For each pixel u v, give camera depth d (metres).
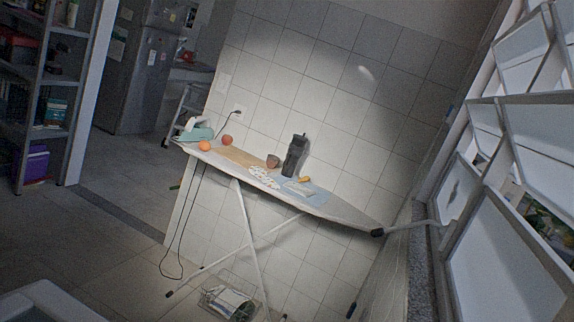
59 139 2.687
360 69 1.931
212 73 5.367
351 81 1.955
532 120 0.594
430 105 1.848
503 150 0.783
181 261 2.429
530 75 0.967
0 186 2.452
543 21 0.760
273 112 2.121
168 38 4.062
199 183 2.351
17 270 1.856
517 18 1.254
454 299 0.670
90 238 2.305
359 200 2.036
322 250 2.149
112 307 1.867
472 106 1.188
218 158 1.897
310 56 2.007
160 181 3.422
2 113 2.389
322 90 2.012
